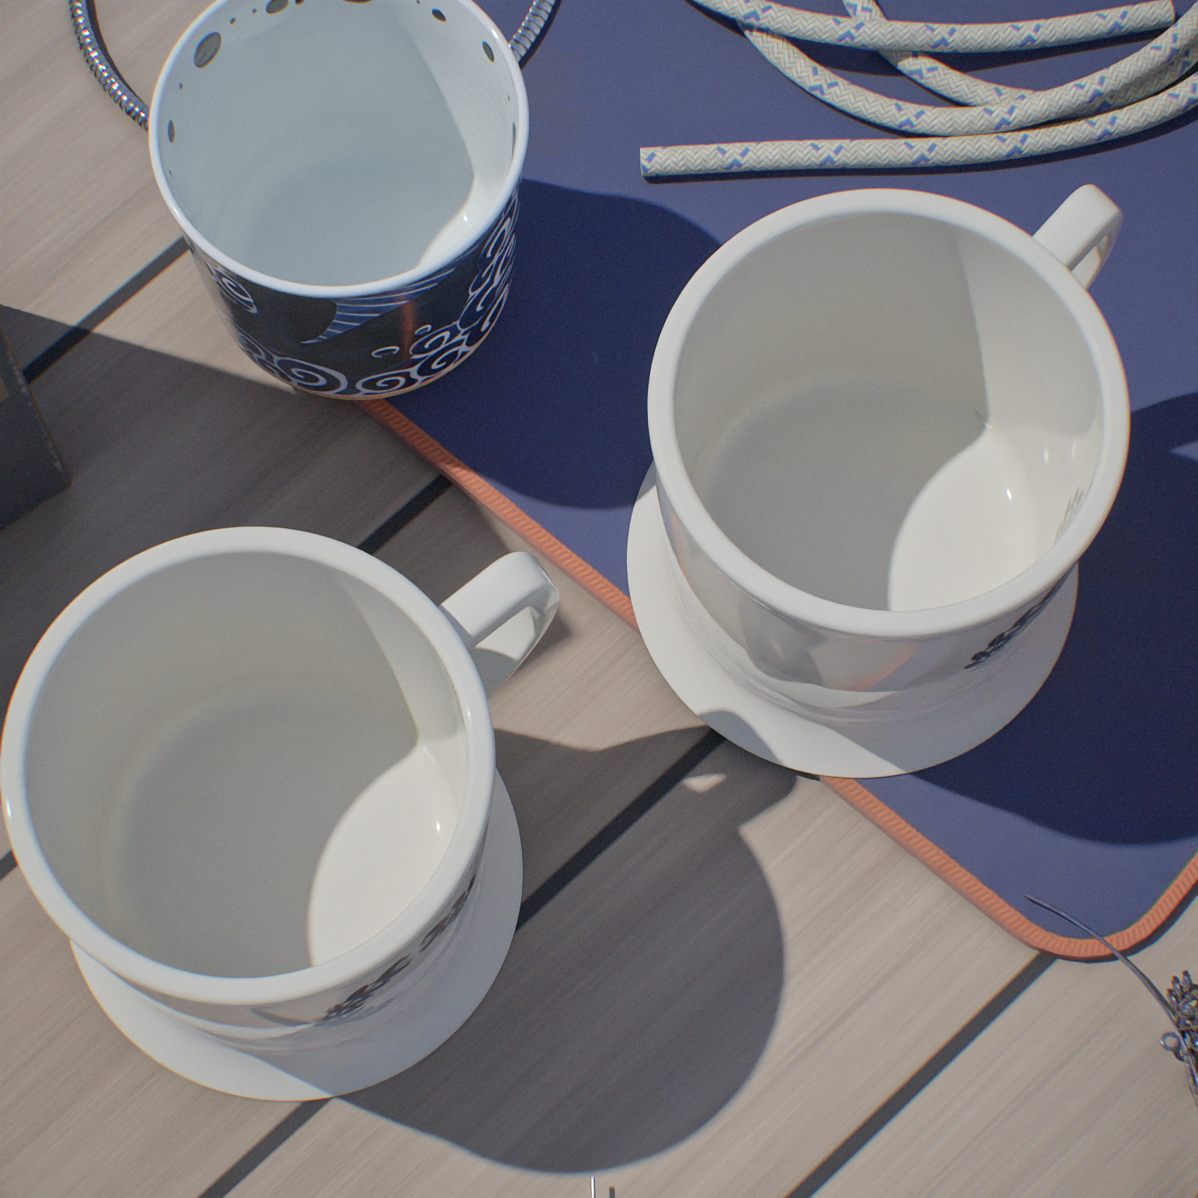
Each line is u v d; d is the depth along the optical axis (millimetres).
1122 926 717
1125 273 768
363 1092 708
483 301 719
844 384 736
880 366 733
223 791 710
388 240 759
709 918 721
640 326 763
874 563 723
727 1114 707
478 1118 707
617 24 789
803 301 701
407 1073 710
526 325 763
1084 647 738
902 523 726
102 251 773
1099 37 784
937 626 635
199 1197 701
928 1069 711
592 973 717
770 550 724
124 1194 701
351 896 702
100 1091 708
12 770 628
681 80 784
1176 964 719
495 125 719
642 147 778
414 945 631
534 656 741
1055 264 660
